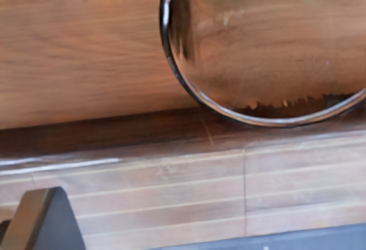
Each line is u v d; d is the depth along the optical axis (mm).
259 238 1649
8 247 117
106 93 408
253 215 1610
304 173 1553
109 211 1561
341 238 1676
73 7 376
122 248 1629
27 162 400
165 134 403
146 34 389
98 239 1606
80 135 406
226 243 1647
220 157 1504
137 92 410
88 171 1491
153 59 399
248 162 1520
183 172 1518
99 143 401
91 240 1606
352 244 1691
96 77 402
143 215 1577
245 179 1546
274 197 1585
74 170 1486
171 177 1523
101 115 417
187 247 1642
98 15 380
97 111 415
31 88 402
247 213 1605
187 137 403
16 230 121
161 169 1507
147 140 402
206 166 1515
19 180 1487
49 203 126
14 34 381
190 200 1566
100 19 381
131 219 1581
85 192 1523
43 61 393
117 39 389
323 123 406
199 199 1566
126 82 406
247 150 1500
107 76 402
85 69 398
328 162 1541
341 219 1645
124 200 1547
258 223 1626
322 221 1642
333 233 1664
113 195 1536
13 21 377
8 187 1495
